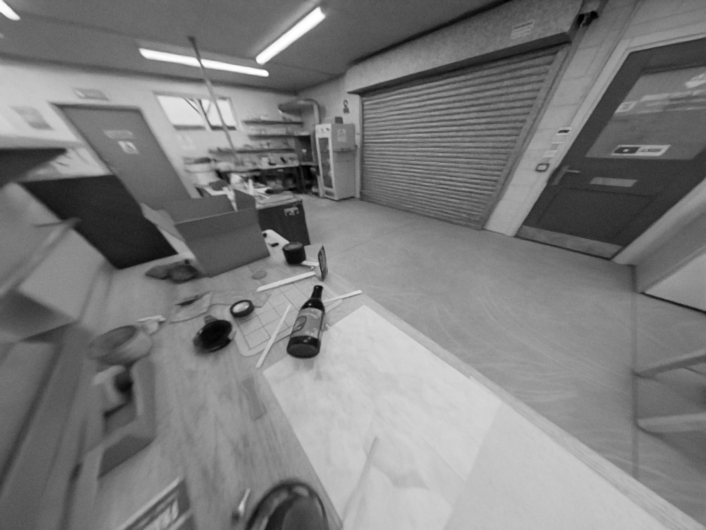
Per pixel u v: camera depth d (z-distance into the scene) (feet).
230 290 2.190
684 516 0.834
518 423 1.116
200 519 0.856
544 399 3.282
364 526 0.830
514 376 3.607
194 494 0.918
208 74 10.503
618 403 3.209
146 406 1.157
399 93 9.188
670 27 4.439
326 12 5.708
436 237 8.749
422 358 1.458
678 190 5.293
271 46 7.474
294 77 11.356
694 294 4.675
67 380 0.633
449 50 6.508
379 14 5.867
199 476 0.967
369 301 1.990
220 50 7.852
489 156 7.781
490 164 7.889
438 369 1.386
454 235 8.885
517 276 6.179
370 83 8.996
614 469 0.955
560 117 6.160
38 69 8.293
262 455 1.027
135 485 0.946
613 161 5.838
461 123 7.955
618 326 4.490
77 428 0.599
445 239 8.555
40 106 8.713
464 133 8.035
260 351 1.538
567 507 0.861
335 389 1.290
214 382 1.348
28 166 1.706
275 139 15.181
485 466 0.973
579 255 7.168
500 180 7.815
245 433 1.107
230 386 1.323
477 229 9.336
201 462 1.010
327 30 6.635
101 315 1.910
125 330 1.516
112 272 2.561
